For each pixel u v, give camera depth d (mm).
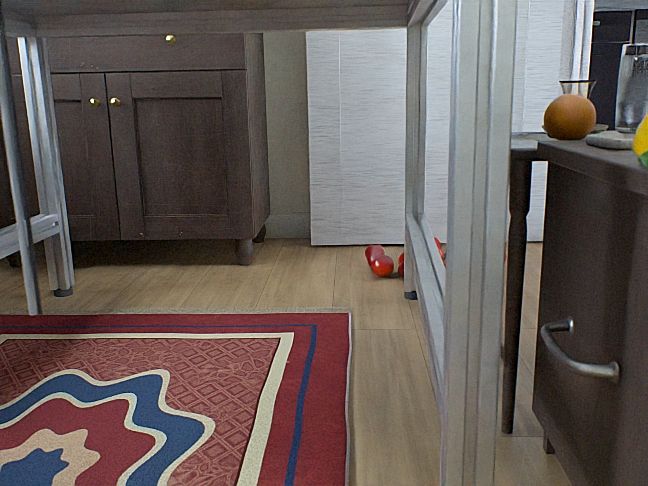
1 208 1877
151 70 1767
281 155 2215
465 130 541
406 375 1177
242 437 967
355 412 1047
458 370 594
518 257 902
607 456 647
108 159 1831
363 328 1411
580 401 722
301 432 978
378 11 1436
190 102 1792
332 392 1105
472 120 539
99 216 1873
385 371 1195
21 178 517
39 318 1496
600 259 660
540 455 915
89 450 940
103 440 966
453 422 607
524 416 1024
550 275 826
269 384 1139
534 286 1681
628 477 598
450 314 582
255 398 1089
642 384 567
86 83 1782
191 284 1755
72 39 1755
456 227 562
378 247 1884
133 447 946
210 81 1769
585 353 705
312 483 851
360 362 1237
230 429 991
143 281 1792
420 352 1278
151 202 1865
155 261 2000
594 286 677
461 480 621
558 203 792
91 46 1757
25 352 1301
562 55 2030
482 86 541
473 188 553
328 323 1429
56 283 1664
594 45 3079
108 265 1964
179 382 1154
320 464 894
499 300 574
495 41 522
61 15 1495
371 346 1312
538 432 976
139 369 1211
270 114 2182
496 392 596
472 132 541
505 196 552
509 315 928
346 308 1524
